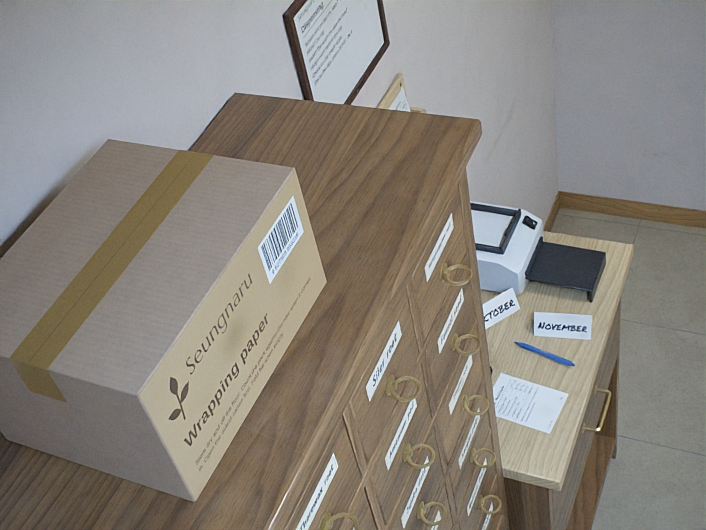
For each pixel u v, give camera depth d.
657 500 2.704
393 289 1.075
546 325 2.074
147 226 0.956
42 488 0.965
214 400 0.918
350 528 1.136
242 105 1.381
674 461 2.779
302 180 1.236
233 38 1.395
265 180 0.974
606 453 2.714
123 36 1.172
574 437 1.901
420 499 1.373
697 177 3.264
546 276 2.152
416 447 1.279
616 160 3.349
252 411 0.986
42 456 0.994
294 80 1.582
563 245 2.210
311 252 1.048
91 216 0.984
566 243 2.269
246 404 0.976
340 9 1.678
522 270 2.129
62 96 1.093
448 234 1.288
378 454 1.179
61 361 0.846
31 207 1.077
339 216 1.174
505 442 1.915
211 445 0.928
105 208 0.989
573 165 3.441
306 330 1.052
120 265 0.922
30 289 0.921
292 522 0.981
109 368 0.830
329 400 0.979
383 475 1.211
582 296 2.146
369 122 1.298
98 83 1.145
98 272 0.921
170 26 1.254
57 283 0.920
